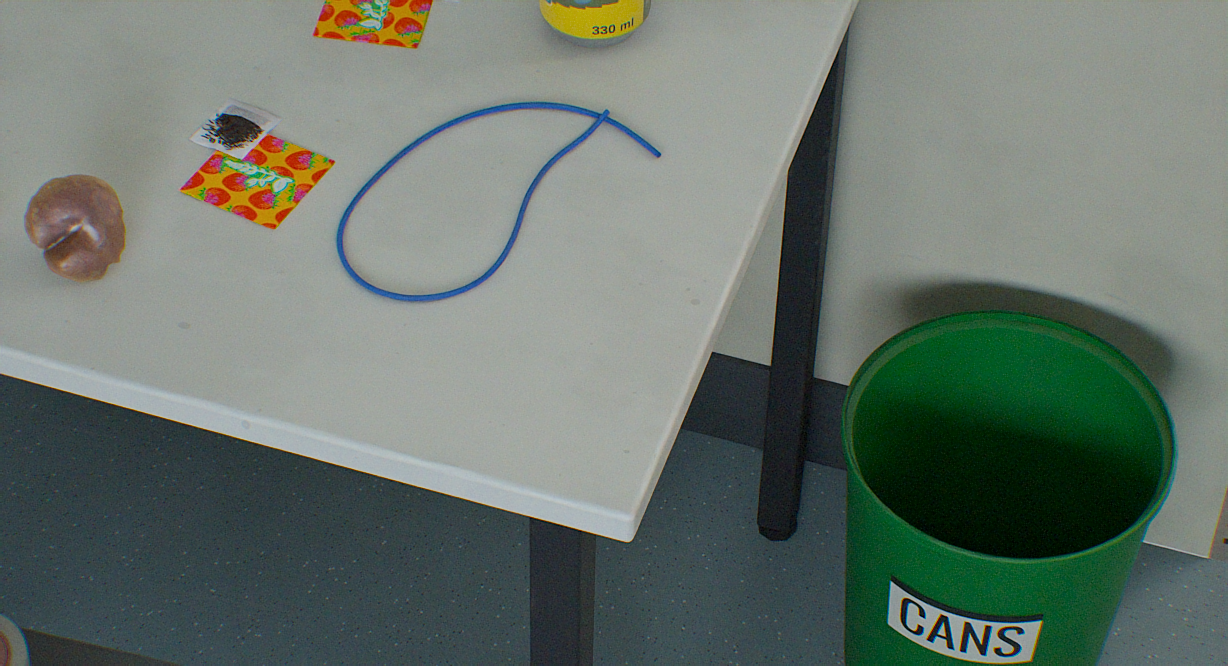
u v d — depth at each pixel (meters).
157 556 2.352
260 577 2.339
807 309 2.170
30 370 1.502
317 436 1.463
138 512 2.384
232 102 1.635
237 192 1.582
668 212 1.579
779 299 2.172
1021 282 2.218
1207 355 2.208
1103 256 2.171
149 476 2.411
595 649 2.295
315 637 2.298
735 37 1.682
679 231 1.569
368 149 1.609
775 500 2.339
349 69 1.656
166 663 1.719
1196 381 2.232
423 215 1.574
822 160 2.057
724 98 1.645
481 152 1.609
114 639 2.291
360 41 1.673
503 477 1.444
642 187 1.592
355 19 1.685
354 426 1.466
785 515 2.349
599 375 1.494
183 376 1.487
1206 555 2.369
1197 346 2.205
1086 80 2.055
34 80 1.646
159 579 2.335
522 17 1.691
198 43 1.670
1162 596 2.342
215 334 1.509
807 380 2.233
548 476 1.445
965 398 2.227
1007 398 2.226
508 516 2.389
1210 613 2.330
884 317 2.294
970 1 2.039
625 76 1.656
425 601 2.325
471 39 1.676
